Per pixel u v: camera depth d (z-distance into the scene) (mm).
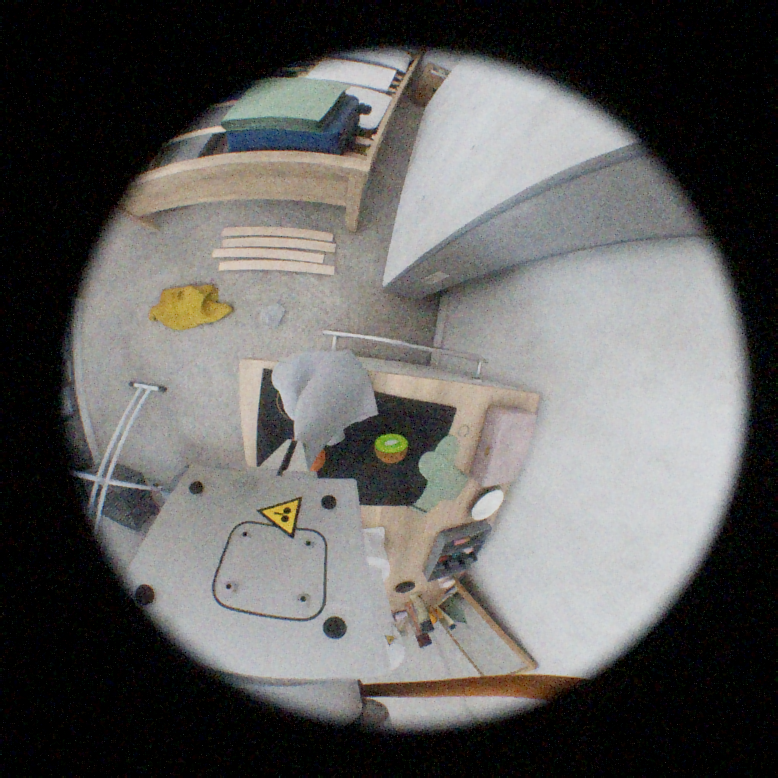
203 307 643
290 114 197
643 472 190
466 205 340
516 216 257
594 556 222
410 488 376
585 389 340
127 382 531
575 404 362
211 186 330
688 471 110
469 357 474
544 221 241
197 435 788
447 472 390
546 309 446
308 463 129
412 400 335
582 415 341
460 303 891
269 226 698
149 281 486
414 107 627
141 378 581
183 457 764
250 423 261
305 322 892
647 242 157
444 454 378
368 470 338
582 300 339
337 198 584
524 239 318
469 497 447
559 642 166
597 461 289
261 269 737
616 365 270
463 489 431
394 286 821
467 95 234
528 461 470
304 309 876
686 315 122
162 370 642
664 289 153
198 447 799
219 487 51
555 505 359
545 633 212
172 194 257
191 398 745
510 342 583
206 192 348
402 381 326
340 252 859
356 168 412
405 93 548
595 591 178
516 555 415
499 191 244
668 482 140
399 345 417
